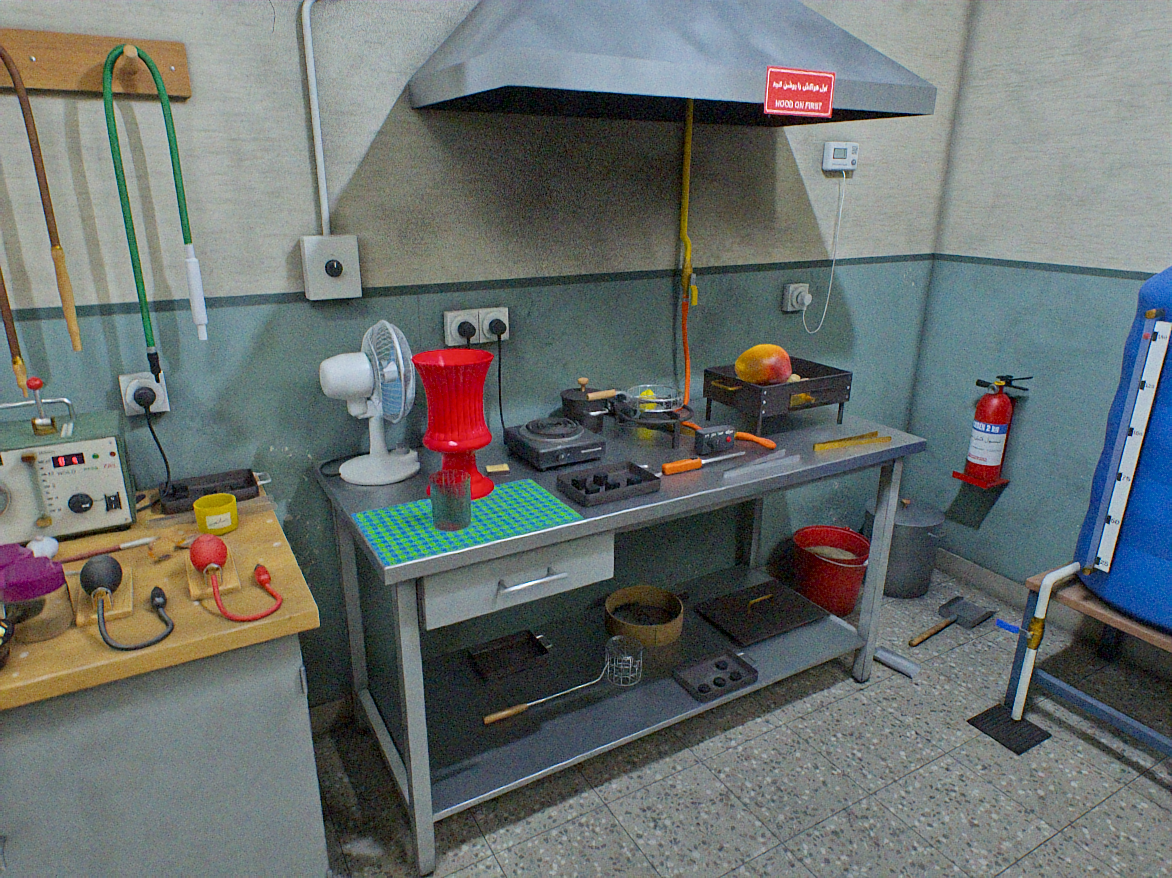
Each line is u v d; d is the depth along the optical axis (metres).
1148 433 1.805
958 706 2.230
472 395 1.593
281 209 1.692
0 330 1.503
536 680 2.080
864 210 2.589
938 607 2.750
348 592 1.950
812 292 2.577
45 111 1.442
